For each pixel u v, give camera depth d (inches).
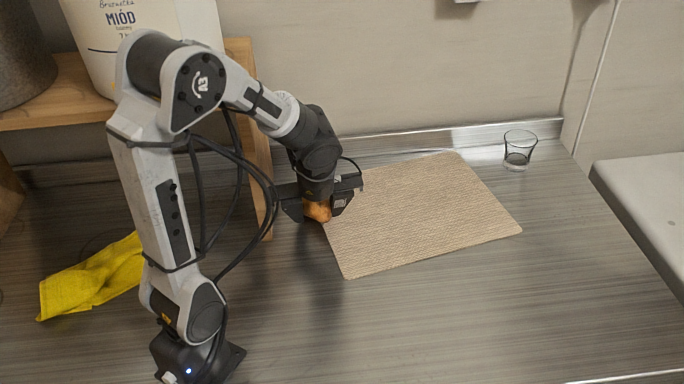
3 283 32.86
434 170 39.54
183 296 22.75
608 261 31.92
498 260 32.43
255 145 30.39
